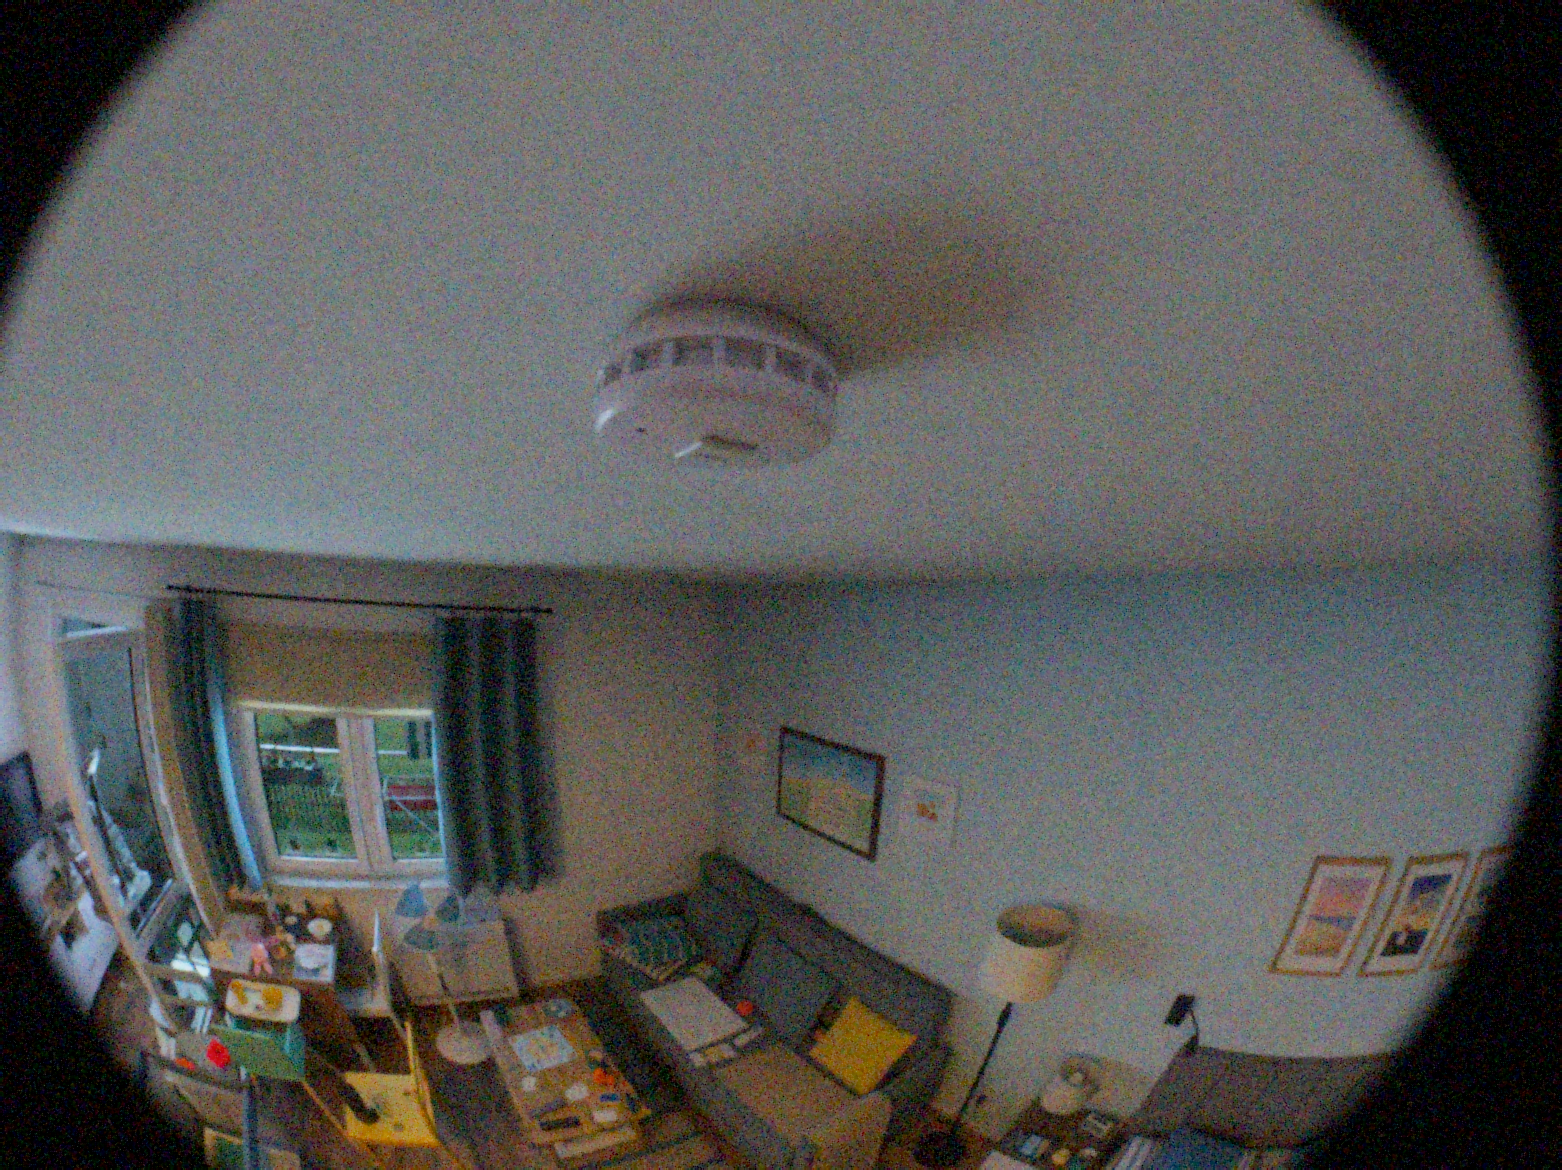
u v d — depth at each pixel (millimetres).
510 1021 1586
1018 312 159
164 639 1161
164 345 103
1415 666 448
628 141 92
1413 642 464
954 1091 1376
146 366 107
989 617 1729
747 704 2936
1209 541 605
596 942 2451
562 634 2646
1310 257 65
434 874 2107
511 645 2237
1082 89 57
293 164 61
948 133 84
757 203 119
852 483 458
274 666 1655
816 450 223
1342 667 682
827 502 550
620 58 65
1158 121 56
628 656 2873
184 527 688
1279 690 854
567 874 2548
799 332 177
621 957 2279
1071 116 67
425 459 373
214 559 1477
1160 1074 712
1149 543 685
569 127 84
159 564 1237
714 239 136
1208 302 115
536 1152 1004
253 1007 698
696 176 107
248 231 75
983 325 174
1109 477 357
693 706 3114
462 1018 1809
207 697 1319
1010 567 1267
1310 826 666
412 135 72
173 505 442
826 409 189
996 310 161
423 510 625
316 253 103
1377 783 496
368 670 1973
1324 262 62
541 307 170
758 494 523
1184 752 1084
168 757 1105
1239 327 120
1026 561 1089
